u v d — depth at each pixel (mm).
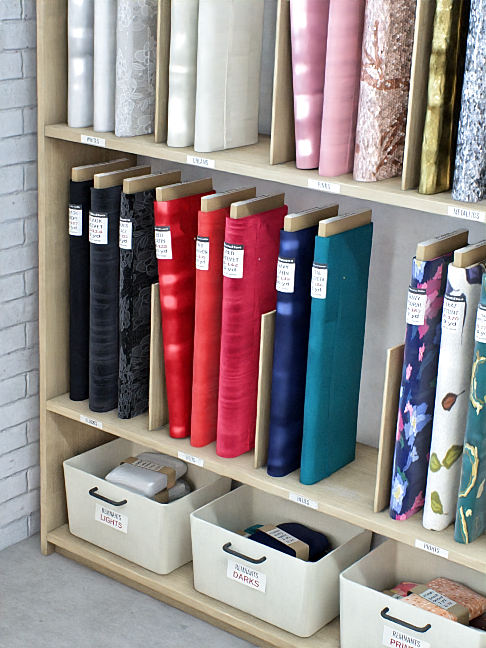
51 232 3008
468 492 2472
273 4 2834
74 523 3217
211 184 2930
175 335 2870
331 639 2827
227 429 2824
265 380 2743
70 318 3072
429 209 2336
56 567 3215
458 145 2316
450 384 2454
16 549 3294
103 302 2976
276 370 2689
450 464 2516
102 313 2985
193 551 2966
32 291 3161
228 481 3163
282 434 2731
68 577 3170
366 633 2697
